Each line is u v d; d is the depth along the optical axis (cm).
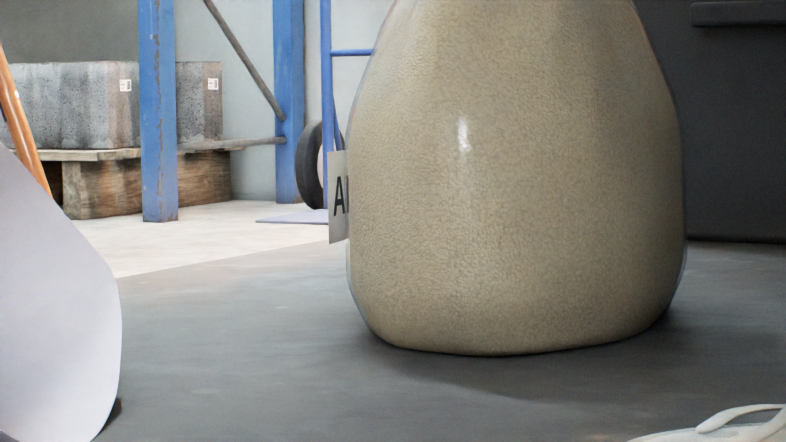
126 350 66.6
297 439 49.6
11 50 440.9
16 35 439.8
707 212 107.2
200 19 413.9
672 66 107.6
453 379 59.2
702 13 103.6
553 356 63.8
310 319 74.7
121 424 52.1
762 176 105.2
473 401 55.1
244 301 81.1
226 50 411.2
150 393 57.3
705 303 78.2
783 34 103.8
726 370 60.2
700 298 80.0
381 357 64.2
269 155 408.2
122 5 424.0
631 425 50.9
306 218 346.9
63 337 57.0
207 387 58.3
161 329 72.2
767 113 104.7
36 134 372.8
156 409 54.5
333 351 65.8
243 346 67.3
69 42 432.3
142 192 350.6
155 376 60.6
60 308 58.1
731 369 60.4
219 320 74.7
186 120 389.6
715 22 103.3
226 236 315.9
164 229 332.9
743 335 68.3
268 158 408.4
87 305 58.3
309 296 82.7
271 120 407.1
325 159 365.5
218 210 380.7
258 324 73.4
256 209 382.2
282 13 394.2
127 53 424.4
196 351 66.2
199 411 54.0
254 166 410.3
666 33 107.6
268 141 388.9
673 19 107.3
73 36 431.6
